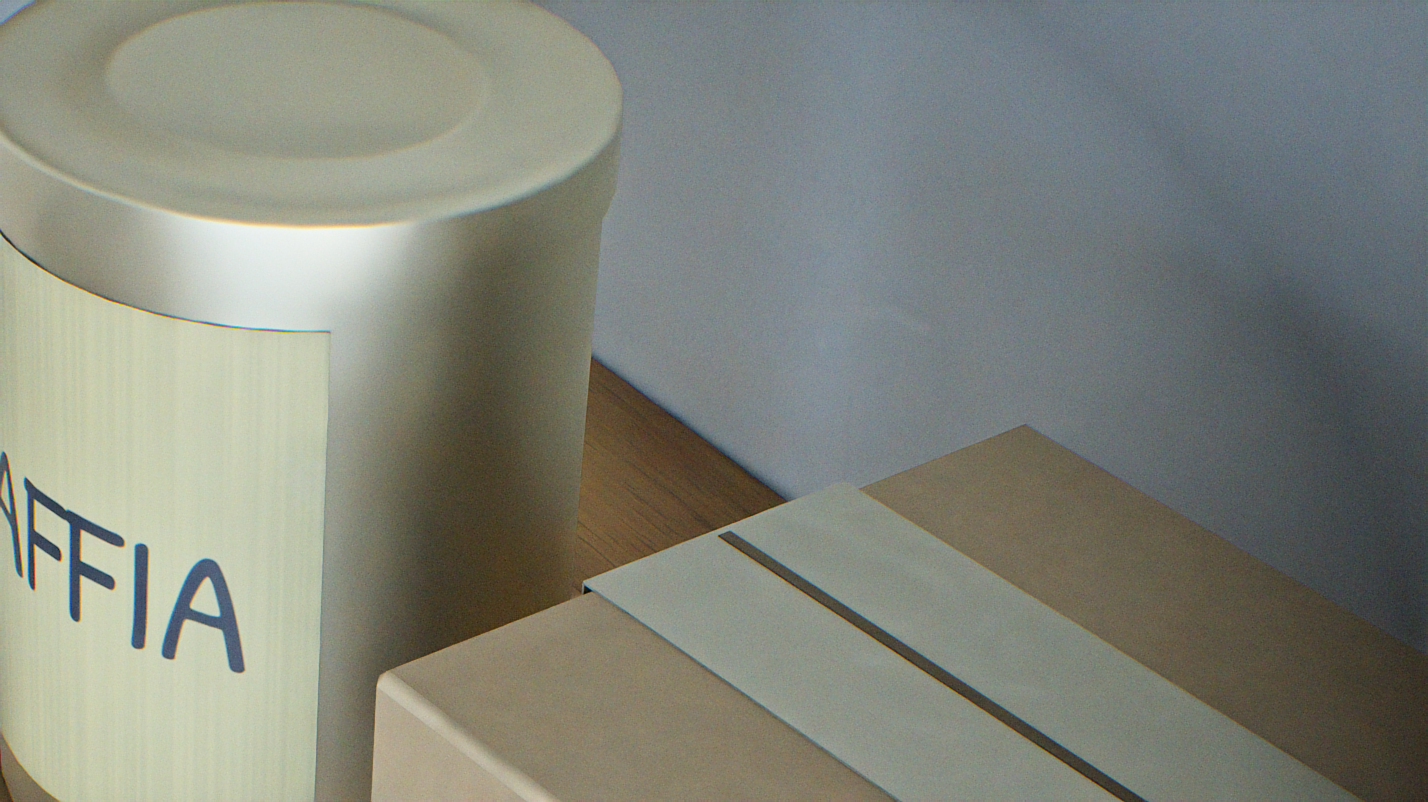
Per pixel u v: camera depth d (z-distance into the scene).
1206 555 0.474
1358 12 0.522
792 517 0.476
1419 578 0.544
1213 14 0.547
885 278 0.637
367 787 0.547
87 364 0.511
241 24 0.543
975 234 0.611
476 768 0.428
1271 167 0.546
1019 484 0.487
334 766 0.542
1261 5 0.538
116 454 0.516
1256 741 0.436
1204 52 0.551
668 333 0.701
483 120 0.517
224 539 0.518
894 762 0.429
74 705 0.549
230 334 0.497
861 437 0.657
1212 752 0.434
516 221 0.498
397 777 0.444
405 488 0.516
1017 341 0.610
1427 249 0.523
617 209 0.704
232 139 0.508
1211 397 0.573
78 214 0.495
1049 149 0.589
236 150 0.505
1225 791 0.427
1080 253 0.590
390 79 0.528
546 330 0.519
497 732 0.430
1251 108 0.546
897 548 0.471
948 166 0.612
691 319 0.693
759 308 0.672
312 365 0.500
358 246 0.488
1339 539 0.557
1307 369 0.552
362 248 0.488
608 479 0.681
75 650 0.542
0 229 0.518
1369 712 0.444
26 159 0.499
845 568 0.466
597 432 0.696
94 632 0.537
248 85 0.524
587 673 0.442
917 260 0.627
